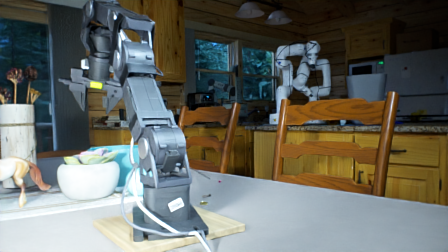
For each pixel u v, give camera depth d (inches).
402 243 24.26
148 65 31.50
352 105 52.45
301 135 96.15
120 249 24.20
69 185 37.57
